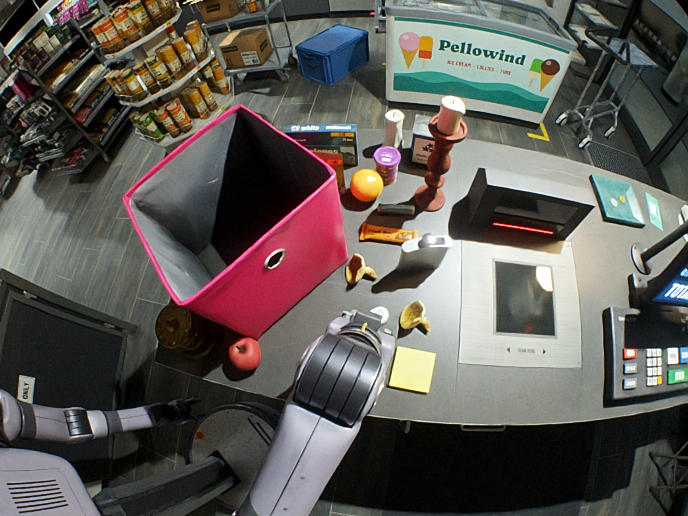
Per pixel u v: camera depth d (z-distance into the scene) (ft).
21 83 3.802
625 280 1.715
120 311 5.565
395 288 1.967
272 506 0.700
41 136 5.167
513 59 4.588
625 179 2.070
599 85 6.930
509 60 4.647
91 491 3.535
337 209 1.468
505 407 1.565
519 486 3.433
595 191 2.031
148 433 4.479
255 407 3.814
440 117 1.448
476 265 1.955
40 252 6.852
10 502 0.466
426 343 1.802
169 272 1.294
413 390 1.700
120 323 4.870
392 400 1.693
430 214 2.152
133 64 10.810
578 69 7.081
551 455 3.527
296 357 1.867
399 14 4.384
